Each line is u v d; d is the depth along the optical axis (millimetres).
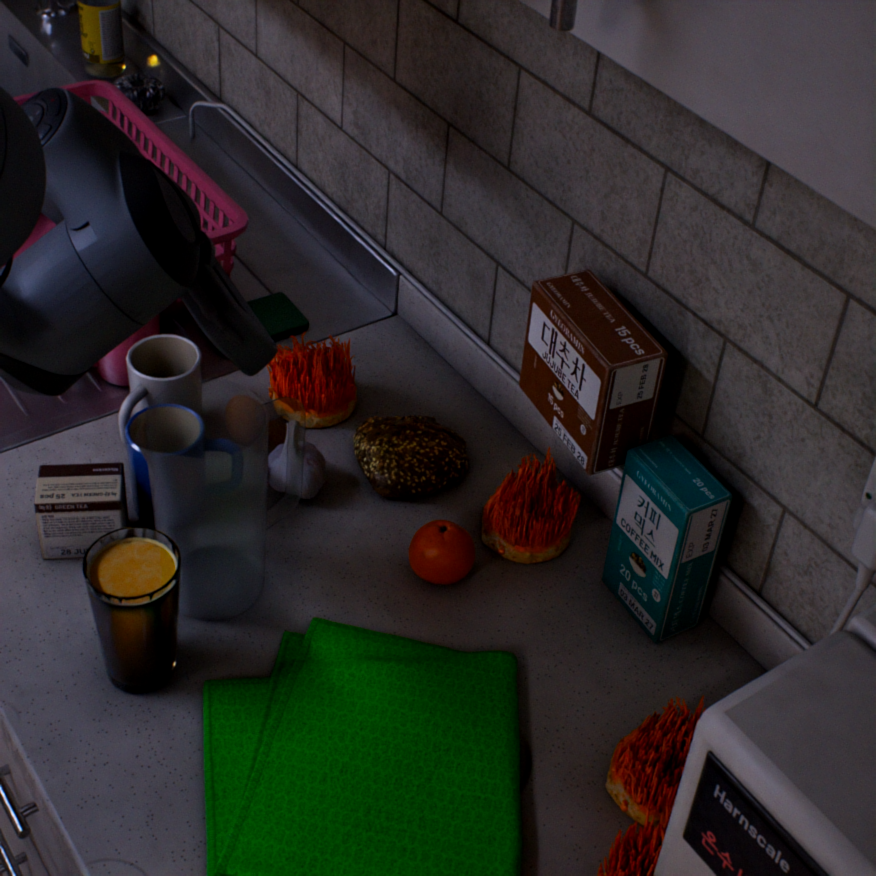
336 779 1053
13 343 980
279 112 1661
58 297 994
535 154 1257
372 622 1196
